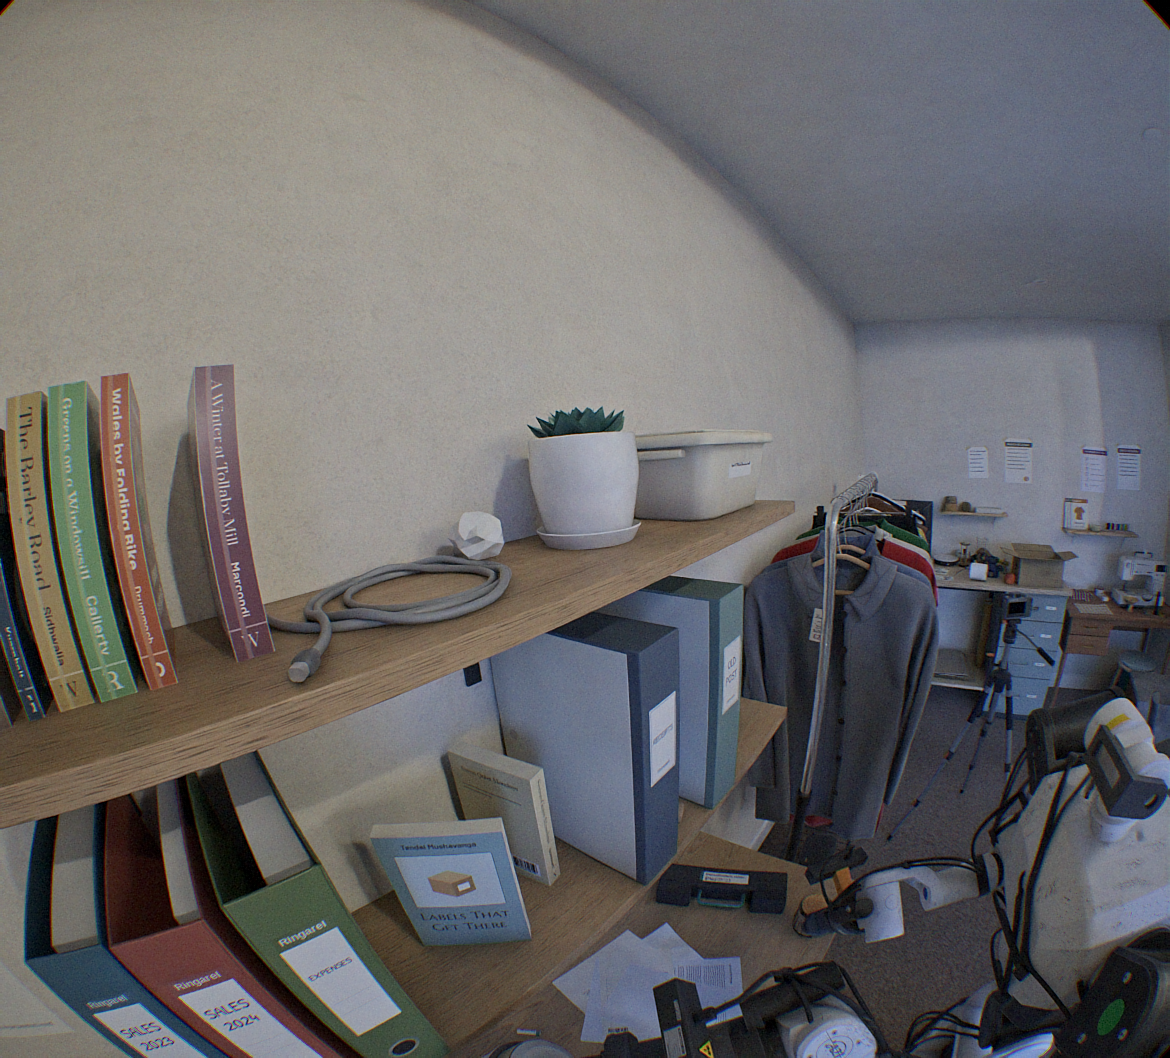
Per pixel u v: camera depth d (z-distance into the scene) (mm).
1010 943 190
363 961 212
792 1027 219
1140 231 546
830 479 2047
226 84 245
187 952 124
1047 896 182
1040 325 1870
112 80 134
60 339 208
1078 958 101
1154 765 131
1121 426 1584
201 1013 113
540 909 460
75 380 229
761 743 761
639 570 426
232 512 244
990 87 413
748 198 1256
